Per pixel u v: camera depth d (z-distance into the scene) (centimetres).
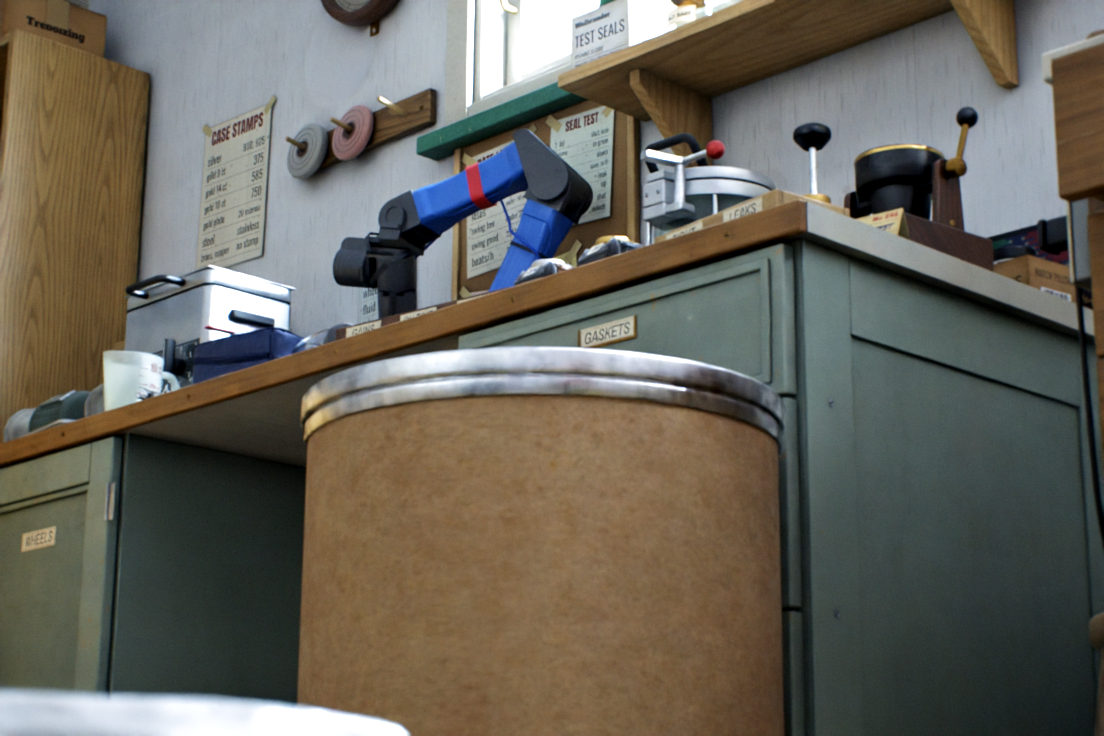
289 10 369.8
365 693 156.0
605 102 287.9
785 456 186.2
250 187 367.6
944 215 216.8
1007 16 248.9
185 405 259.9
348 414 164.0
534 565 153.5
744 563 161.7
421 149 325.8
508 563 153.7
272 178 363.5
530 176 287.6
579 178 289.5
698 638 156.2
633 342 203.5
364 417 162.6
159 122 396.0
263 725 44.4
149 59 403.5
